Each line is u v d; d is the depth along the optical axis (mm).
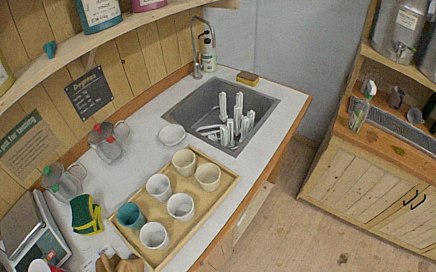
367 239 1095
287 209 1357
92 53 428
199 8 816
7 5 220
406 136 748
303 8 1052
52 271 253
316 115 1527
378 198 869
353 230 1169
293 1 1058
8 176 375
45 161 498
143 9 479
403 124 792
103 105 639
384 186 801
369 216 991
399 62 665
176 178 559
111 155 588
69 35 427
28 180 449
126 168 594
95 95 594
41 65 301
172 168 583
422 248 781
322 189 1129
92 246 410
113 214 456
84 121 596
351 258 1025
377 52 735
